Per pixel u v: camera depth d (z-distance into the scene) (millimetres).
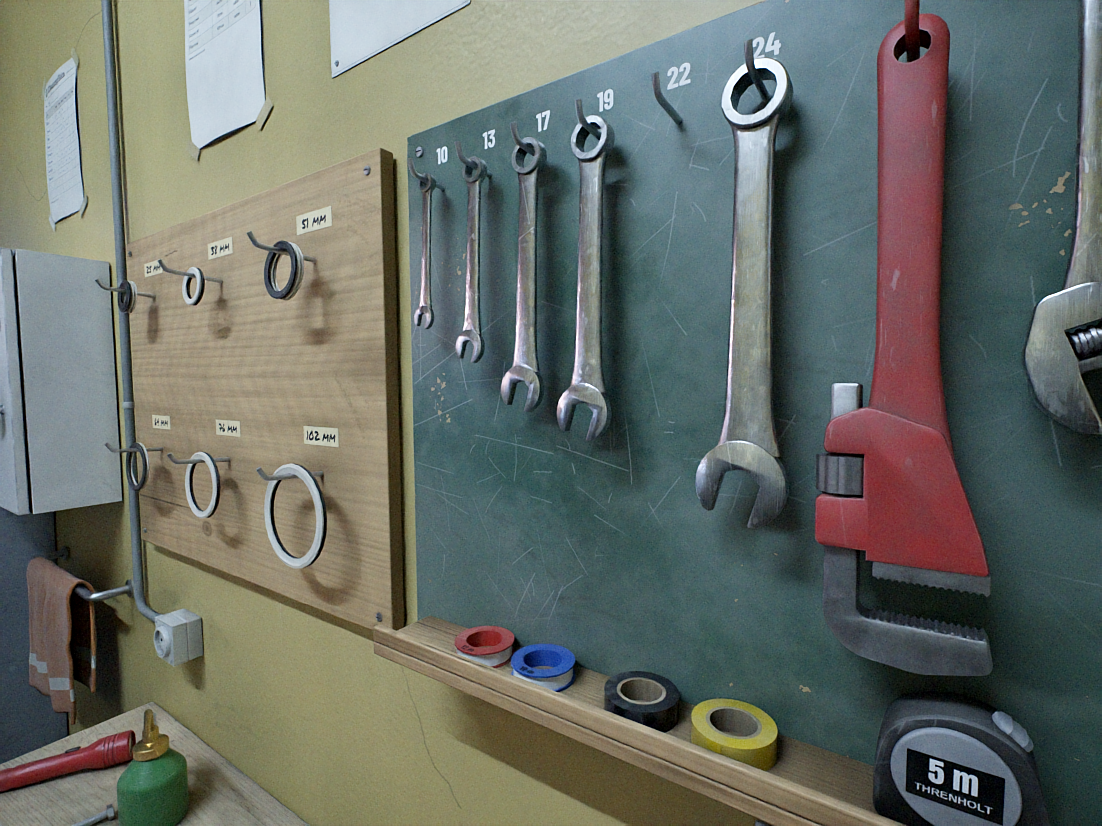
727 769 320
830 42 330
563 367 452
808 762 341
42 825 749
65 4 1114
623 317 419
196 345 822
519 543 489
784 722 368
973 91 294
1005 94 286
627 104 407
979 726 271
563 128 439
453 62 531
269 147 721
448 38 533
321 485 658
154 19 890
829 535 300
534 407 433
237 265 741
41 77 1224
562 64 462
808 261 344
